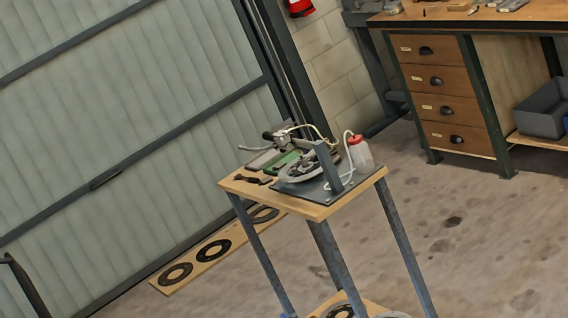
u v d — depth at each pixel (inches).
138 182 174.93
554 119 141.01
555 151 155.63
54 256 166.50
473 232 142.24
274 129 189.97
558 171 148.48
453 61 148.82
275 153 118.38
